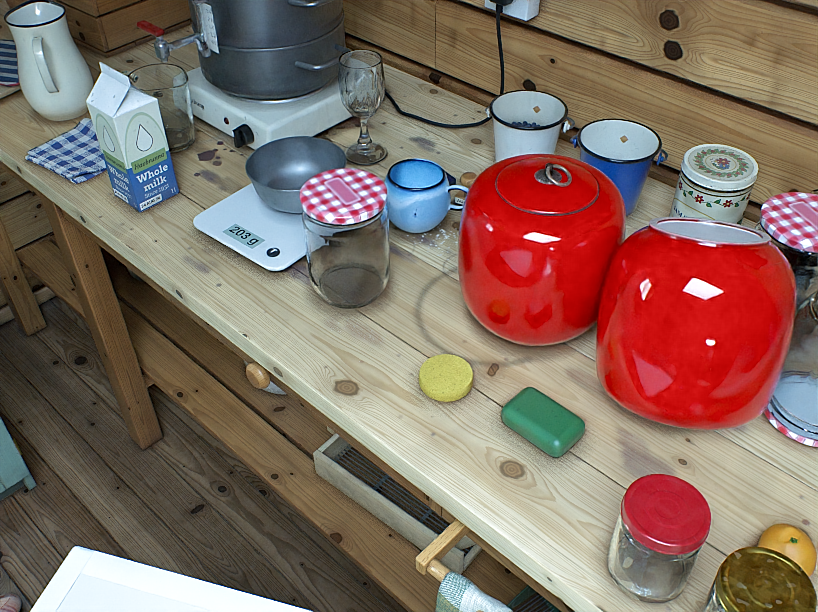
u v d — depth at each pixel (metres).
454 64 1.439
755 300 0.748
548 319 0.897
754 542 0.778
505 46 1.339
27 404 1.975
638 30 1.155
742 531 0.787
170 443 1.882
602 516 0.801
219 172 1.266
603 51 1.233
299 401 1.105
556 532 0.789
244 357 1.156
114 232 1.154
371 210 0.930
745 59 1.068
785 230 0.892
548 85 1.317
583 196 0.864
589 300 0.893
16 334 2.157
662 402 0.789
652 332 0.775
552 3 1.233
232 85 1.260
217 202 1.206
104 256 2.045
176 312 1.888
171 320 1.868
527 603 1.346
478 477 0.837
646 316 0.777
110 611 0.773
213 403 1.681
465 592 0.809
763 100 1.079
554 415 0.860
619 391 0.822
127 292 1.942
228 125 1.306
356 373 0.947
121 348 1.674
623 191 1.129
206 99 1.321
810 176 1.086
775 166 1.113
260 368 1.050
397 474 0.994
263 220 1.138
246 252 1.085
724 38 1.074
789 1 0.999
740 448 0.861
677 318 0.759
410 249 1.118
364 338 0.990
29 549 1.682
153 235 1.148
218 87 1.283
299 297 1.047
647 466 0.845
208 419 1.649
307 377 0.943
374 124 1.370
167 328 1.848
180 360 1.773
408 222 1.103
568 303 0.883
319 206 0.934
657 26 1.132
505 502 0.815
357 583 1.618
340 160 1.158
